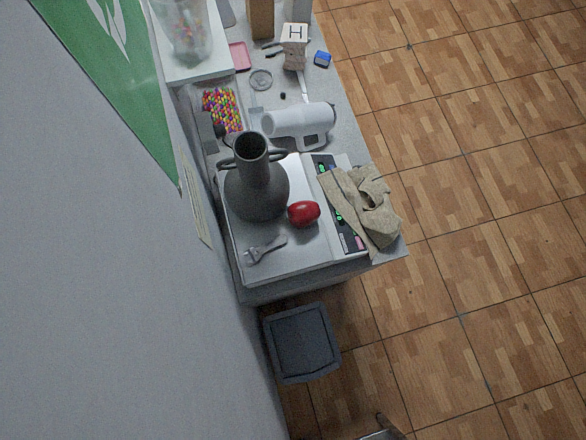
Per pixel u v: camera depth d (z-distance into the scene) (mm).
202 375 384
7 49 179
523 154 2077
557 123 2147
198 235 602
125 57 422
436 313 1787
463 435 1623
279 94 1170
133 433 201
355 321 1766
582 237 1928
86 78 278
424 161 2048
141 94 454
